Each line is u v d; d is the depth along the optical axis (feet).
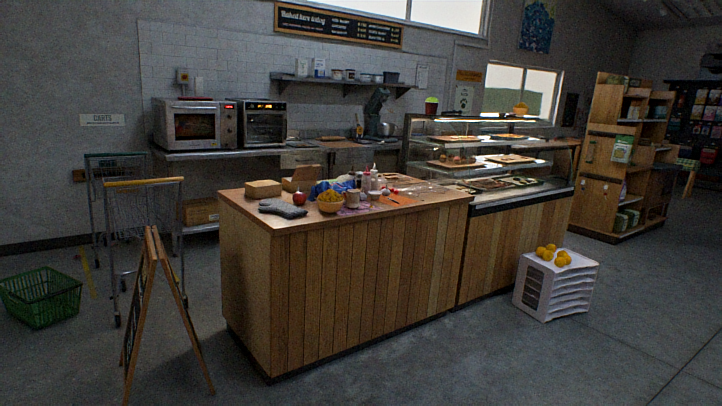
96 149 11.989
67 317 8.684
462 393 7.256
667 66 28.975
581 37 25.985
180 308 6.184
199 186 14.061
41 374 7.056
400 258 8.068
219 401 6.727
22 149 10.981
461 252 9.224
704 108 27.555
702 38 27.327
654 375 8.041
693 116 27.541
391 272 8.016
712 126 27.332
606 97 14.861
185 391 6.890
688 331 9.697
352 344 7.875
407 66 18.115
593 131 15.308
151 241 6.452
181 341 8.189
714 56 26.951
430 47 18.671
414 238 8.164
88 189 10.340
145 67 12.184
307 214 6.896
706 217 19.927
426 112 9.958
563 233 12.028
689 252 14.979
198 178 13.973
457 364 8.031
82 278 10.389
